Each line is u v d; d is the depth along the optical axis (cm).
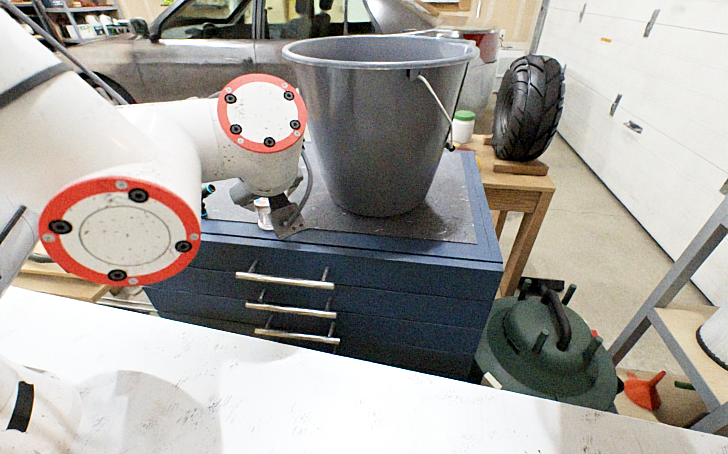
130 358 37.7
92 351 38.5
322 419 32.3
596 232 206.8
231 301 65.2
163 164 21.0
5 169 16.1
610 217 220.3
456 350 63.2
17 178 16.5
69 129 16.9
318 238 55.9
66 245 18.4
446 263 51.0
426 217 60.5
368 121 45.6
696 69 179.1
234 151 29.6
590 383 83.4
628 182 226.4
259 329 62.4
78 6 458.6
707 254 85.1
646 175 210.0
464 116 127.7
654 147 205.4
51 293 68.5
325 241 55.2
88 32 474.7
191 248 21.5
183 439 30.9
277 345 39.1
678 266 90.5
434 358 65.9
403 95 43.2
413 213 61.6
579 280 172.8
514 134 102.8
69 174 17.2
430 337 62.0
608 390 83.8
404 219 60.0
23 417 27.5
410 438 31.0
